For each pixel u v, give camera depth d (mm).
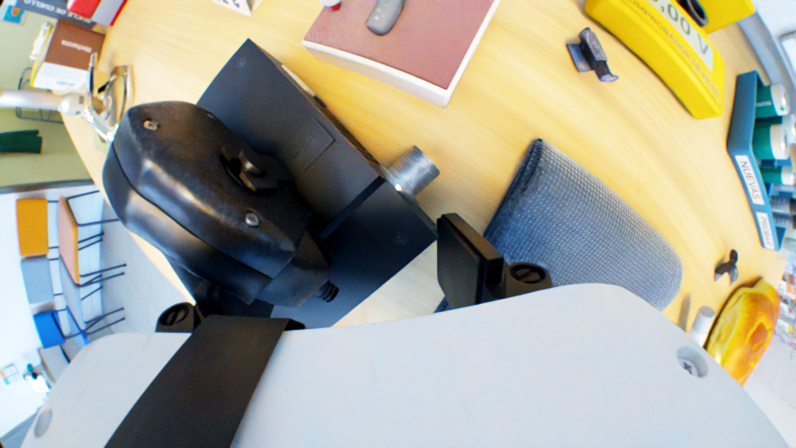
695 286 114
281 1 113
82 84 134
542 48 106
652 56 85
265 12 115
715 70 65
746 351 72
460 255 79
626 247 102
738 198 98
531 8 102
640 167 110
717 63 63
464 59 94
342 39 95
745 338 75
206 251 54
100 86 113
